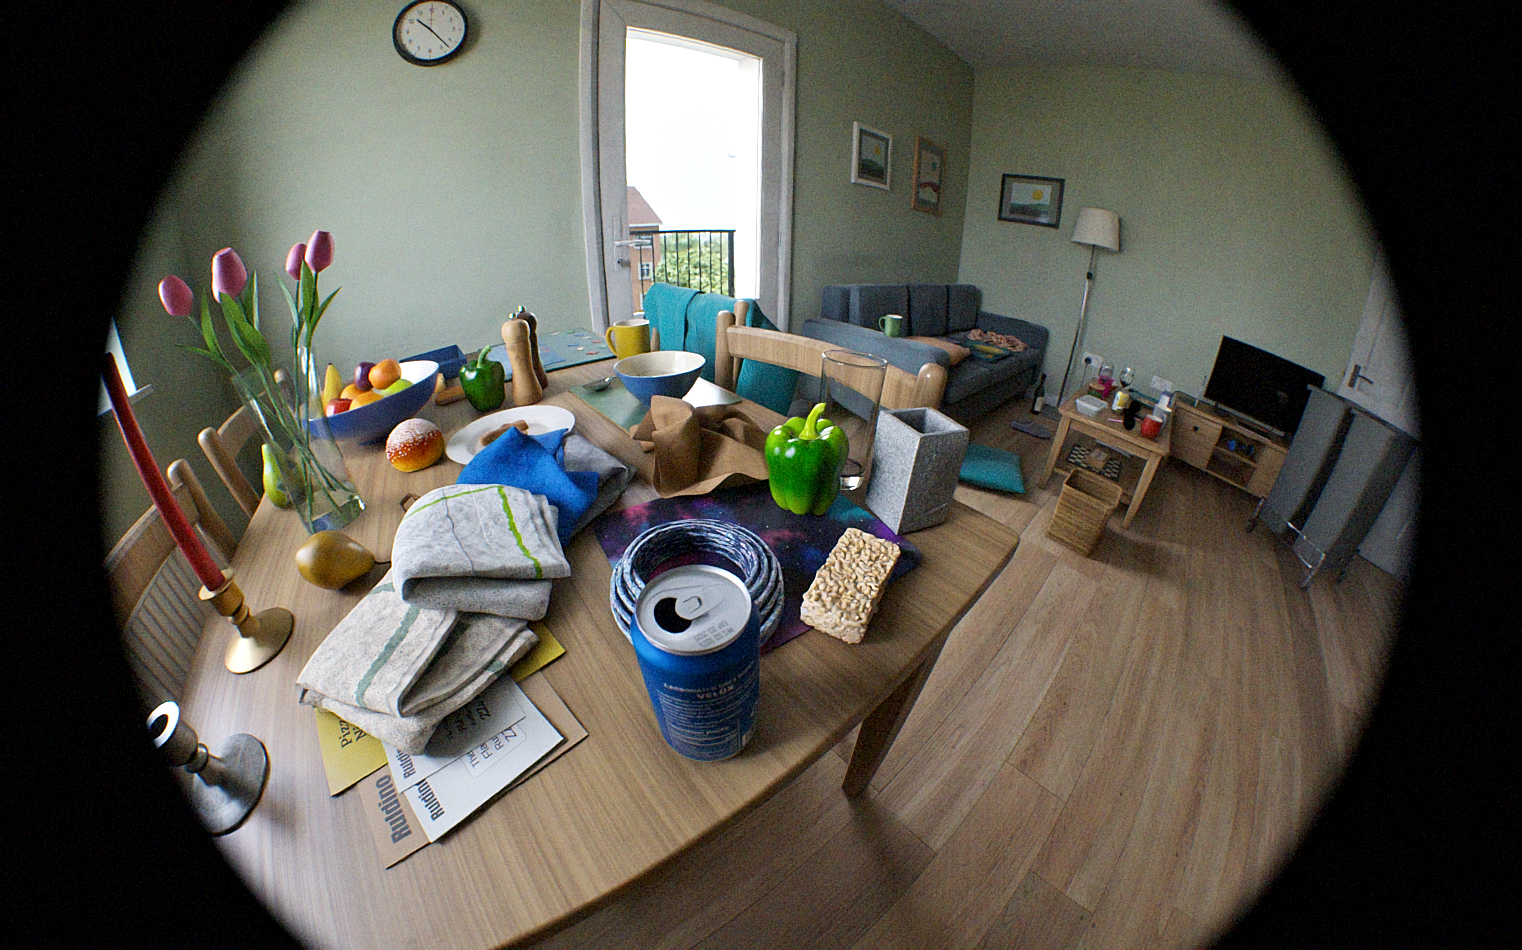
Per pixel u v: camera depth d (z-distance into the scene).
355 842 0.138
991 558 0.395
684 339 1.180
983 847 0.645
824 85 1.733
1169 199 1.779
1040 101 2.131
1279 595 1.092
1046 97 2.084
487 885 0.144
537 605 0.306
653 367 0.761
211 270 0.609
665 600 0.217
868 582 0.333
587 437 0.618
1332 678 0.681
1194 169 1.563
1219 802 0.552
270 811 0.127
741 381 0.988
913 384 0.542
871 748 0.649
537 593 0.312
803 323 2.346
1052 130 2.176
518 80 1.003
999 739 0.871
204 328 0.209
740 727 0.214
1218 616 1.082
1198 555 1.393
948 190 2.724
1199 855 0.466
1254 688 0.789
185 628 0.362
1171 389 2.200
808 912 0.568
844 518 0.451
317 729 0.189
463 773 0.196
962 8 1.562
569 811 0.193
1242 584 1.195
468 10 0.766
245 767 0.137
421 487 0.486
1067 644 1.103
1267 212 1.298
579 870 0.163
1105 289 2.367
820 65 1.661
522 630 0.301
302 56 0.517
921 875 0.614
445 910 0.124
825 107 1.801
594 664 0.289
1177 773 0.664
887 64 1.889
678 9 1.165
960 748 0.865
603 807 0.198
